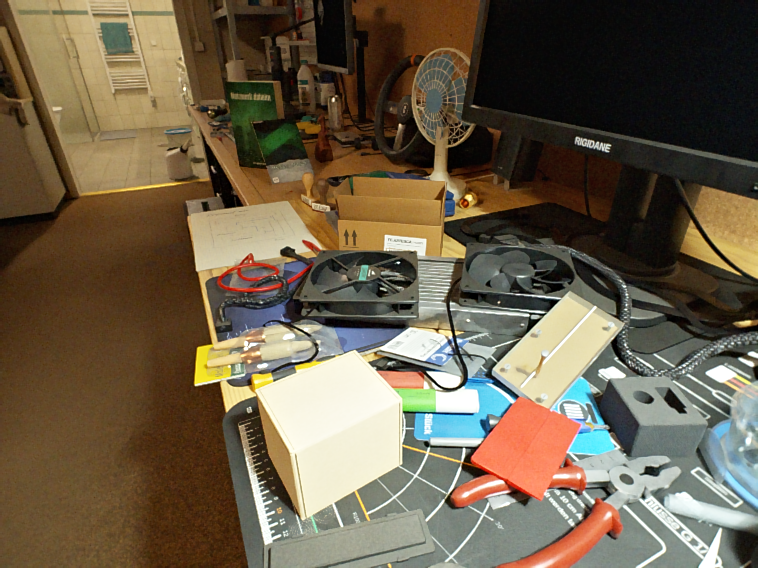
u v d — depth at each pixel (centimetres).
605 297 56.6
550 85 59.0
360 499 34.2
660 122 45.6
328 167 127.3
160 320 192.4
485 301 53.0
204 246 78.1
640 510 33.1
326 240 80.1
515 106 65.7
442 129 94.6
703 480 35.2
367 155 140.2
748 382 45.2
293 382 35.2
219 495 117.2
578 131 54.8
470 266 59.9
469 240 77.7
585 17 52.8
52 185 312.5
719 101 40.3
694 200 57.3
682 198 55.4
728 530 31.6
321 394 34.0
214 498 116.4
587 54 53.1
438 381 43.1
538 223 83.3
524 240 72.5
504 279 55.4
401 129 122.1
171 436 135.1
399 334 53.5
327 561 29.5
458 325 53.6
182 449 130.7
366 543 30.5
